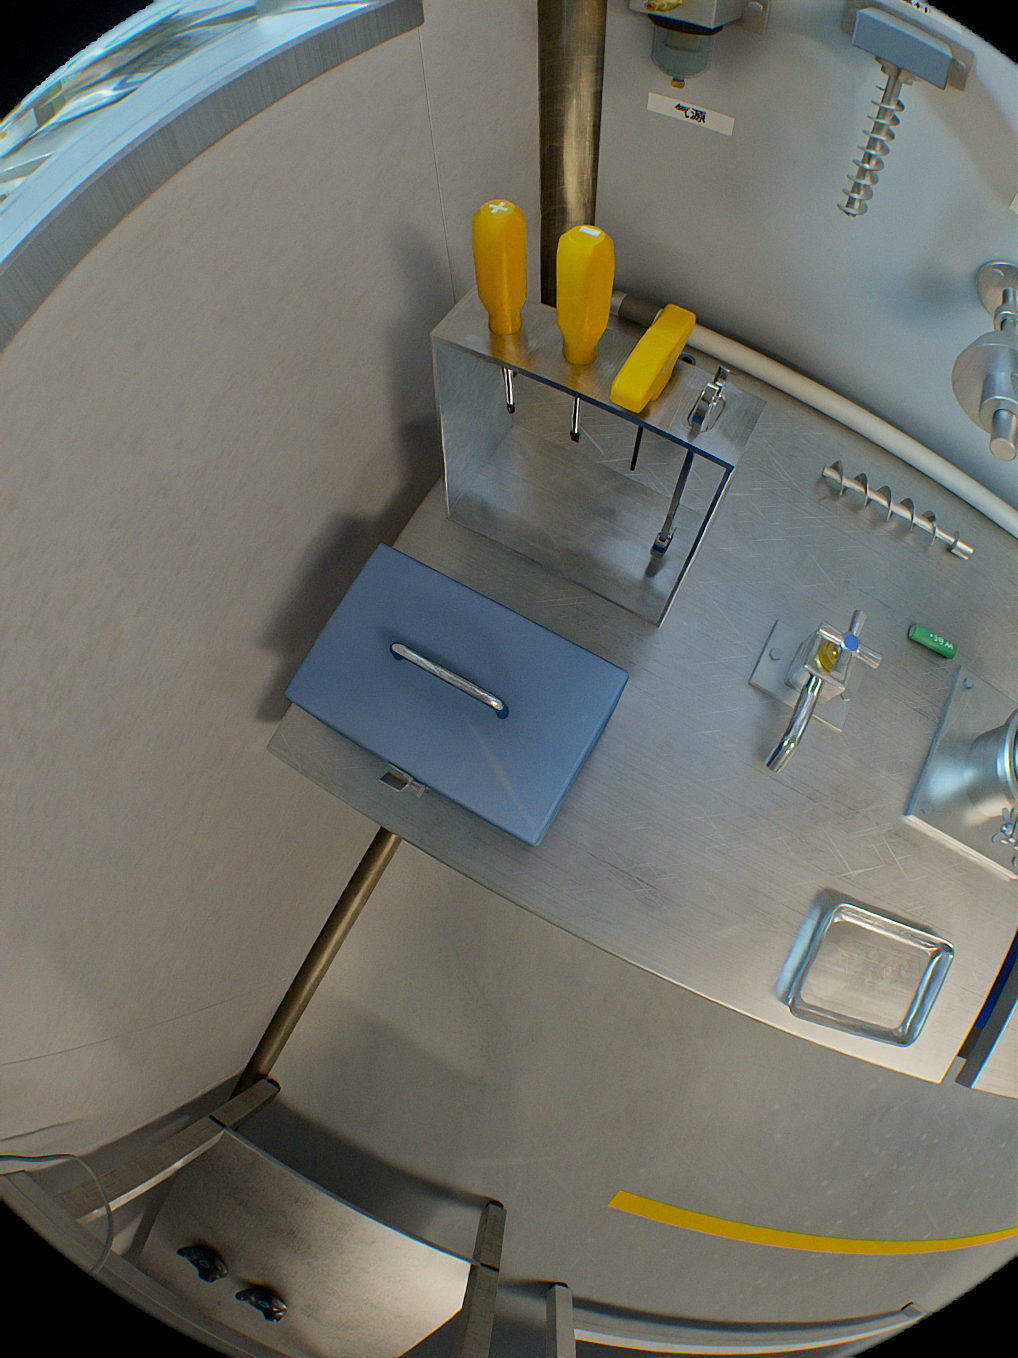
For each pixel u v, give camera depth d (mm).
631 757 552
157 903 574
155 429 332
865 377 602
